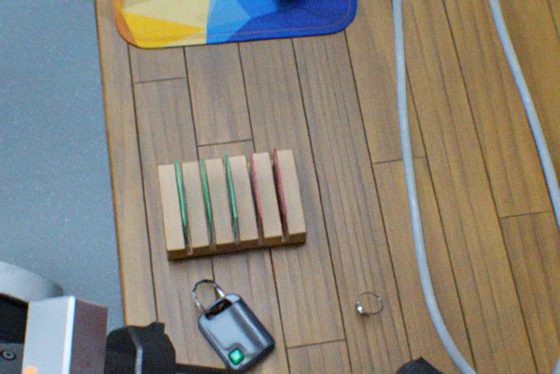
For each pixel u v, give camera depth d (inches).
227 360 24.52
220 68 28.22
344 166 27.22
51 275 61.63
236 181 25.87
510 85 28.49
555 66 28.81
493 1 29.58
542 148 27.75
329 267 26.06
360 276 26.01
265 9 28.94
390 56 28.66
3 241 62.33
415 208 26.84
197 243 25.15
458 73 28.55
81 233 62.80
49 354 14.11
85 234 62.79
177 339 25.11
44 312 14.42
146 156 27.04
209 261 25.96
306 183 26.97
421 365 24.41
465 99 28.23
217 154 27.17
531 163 27.55
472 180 27.25
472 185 27.20
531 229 26.78
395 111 27.97
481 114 28.07
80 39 68.28
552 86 28.54
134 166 26.90
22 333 54.03
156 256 25.94
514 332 25.63
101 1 28.88
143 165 26.93
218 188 25.77
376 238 26.45
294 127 27.61
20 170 64.26
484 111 28.11
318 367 25.01
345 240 26.38
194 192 25.69
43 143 65.09
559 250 26.58
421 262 26.25
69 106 66.24
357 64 28.50
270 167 26.08
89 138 65.40
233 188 25.80
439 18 29.25
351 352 25.21
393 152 27.46
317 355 25.13
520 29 29.24
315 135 27.55
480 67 28.67
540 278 26.24
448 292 25.96
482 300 25.93
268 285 25.79
